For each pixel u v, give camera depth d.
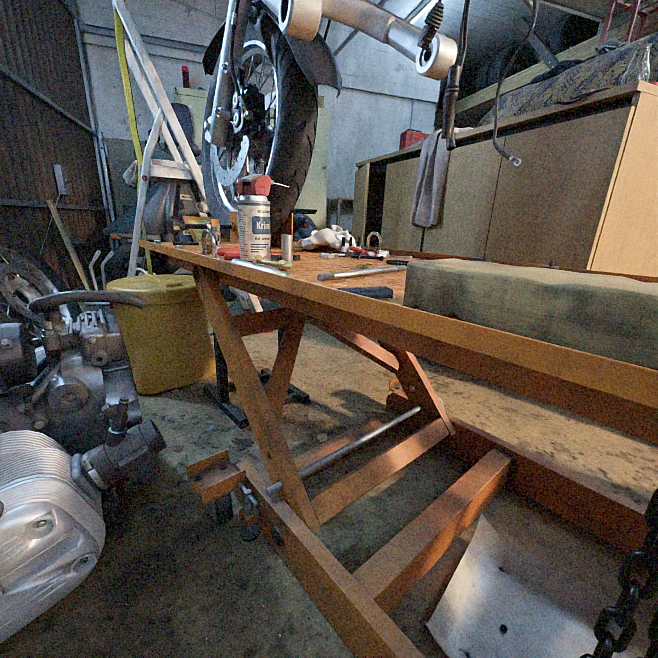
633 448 1.051
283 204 0.928
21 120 2.071
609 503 0.704
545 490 0.797
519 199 1.323
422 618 0.575
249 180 0.645
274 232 1.040
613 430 1.142
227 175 1.061
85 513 0.454
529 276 0.276
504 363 0.327
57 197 2.457
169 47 3.376
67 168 2.670
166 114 1.473
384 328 0.436
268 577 0.631
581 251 1.134
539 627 0.566
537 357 0.238
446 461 0.960
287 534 0.617
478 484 0.749
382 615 0.476
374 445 1.017
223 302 0.774
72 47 2.937
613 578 0.654
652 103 1.004
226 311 0.765
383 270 0.639
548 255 1.238
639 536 0.675
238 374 0.739
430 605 0.595
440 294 0.336
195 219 1.245
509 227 1.374
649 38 1.942
